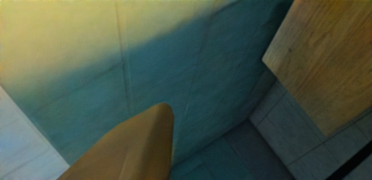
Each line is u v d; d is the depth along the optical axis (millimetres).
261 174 2229
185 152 1996
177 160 2058
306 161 2010
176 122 1324
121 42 628
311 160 1957
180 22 700
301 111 1799
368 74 695
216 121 1790
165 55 784
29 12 433
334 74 781
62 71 588
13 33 445
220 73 1149
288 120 1950
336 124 865
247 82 1492
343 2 657
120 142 57
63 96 658
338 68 760
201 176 2190
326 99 849
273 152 2291
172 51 789
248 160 2256
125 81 770
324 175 1920
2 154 695
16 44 465
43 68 548
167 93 998
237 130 2324
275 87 1891
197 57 911
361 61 694
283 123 2013
